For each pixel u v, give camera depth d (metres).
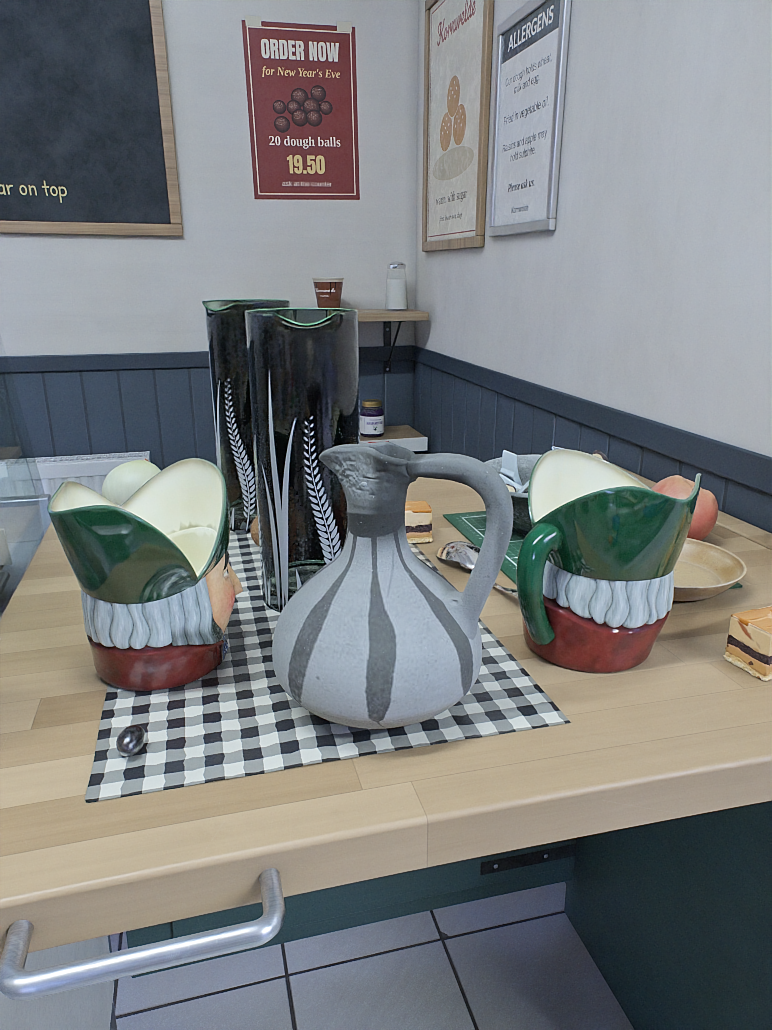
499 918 1.495
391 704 0.482
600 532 0.562
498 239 1.649
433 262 2.083
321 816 0.449
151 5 1.877
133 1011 1.321
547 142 1.386
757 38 0.899
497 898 1.541
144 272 2.065
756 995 0.976
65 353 2.076
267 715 0.548
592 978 1.373
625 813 0.486
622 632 0.591
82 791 0.473
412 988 1.354
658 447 1.129
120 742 0.497
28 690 0.587
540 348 1.494
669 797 0.491
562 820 0.474
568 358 1.388
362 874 0.447
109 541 0.519
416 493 1.094
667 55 1.057
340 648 0.485
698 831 1.059
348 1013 1.311
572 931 1.467
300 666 0.497
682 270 1.057
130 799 0.466
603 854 1.330
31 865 0.416
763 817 0.930
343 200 2.137
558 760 0.499
